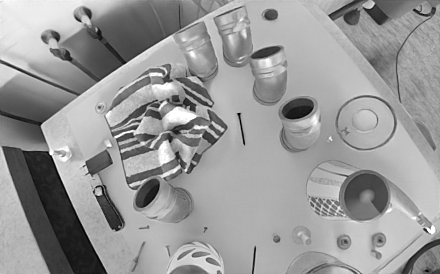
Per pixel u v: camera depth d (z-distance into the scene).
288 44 0.398
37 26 0.458
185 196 0.330
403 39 1.453
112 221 0.345
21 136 0.755
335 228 0.337
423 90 1.375
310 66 0.387
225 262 0.340
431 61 1.408
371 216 0.247
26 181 0.430
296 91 0.381
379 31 1.476
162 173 0.370
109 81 0.413
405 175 0.342
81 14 0.497
